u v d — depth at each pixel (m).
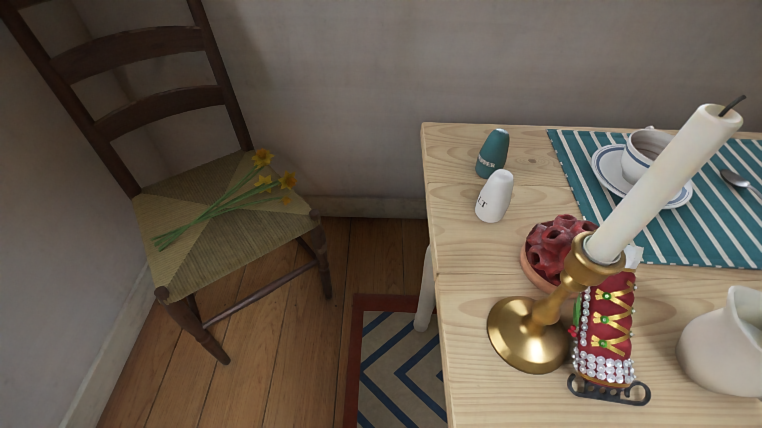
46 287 0.834
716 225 0.511
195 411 1.007
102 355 0.990
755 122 1.129
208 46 0.851
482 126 0.654
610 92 1.054
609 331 0.340
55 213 0.853
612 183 0.543
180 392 1.037
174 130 1.178
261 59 0.989
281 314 1.203
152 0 0.878
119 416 0.993
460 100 1.079
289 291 1.261
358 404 1.025
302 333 1.162
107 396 1.013
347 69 1.009
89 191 0.952
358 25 0.916
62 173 0.869
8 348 0.750
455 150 0.607
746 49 0.953
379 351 1.126
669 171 0.201
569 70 1.002
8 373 0.752
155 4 0.885
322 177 1.337
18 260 0.767
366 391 1.049
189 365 1.087
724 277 0.457
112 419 0.988
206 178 0.982
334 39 0.945
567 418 0.346
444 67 1.000
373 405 1.025
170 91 0.871
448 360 0.379
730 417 0.351
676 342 0.399
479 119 1.131
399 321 1.193
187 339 1.138
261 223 0.885
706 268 0.465
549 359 0.370
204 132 1.183
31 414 0.805
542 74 1.012
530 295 0.431
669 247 0.482
